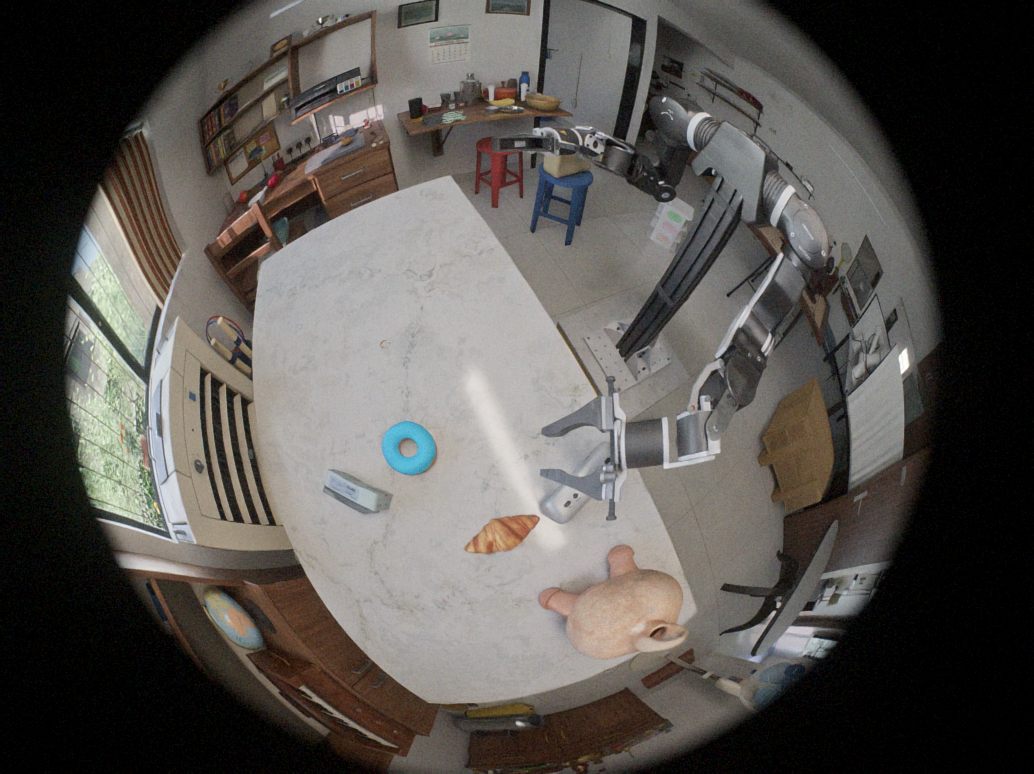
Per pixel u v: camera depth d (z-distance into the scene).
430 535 0.436
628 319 0.916
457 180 1.952
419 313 0.622
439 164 1.766
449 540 0.434
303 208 1.468
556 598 0.347
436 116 1.074
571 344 0.888
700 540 0.972
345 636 0.386
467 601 0.378
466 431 0.522
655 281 1.618
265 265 0.704
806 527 0.545
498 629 0.347
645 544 0.425
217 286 0.892
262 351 0.572
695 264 0.470
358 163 1.026
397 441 0.482
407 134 1.422
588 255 1.672
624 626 0.203
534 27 0.763
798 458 0.769
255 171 0.935
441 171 1.830
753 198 0.243
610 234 1.772
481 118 1.096
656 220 1.710
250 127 0.568
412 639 0.314
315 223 1.337
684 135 0.304
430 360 0.578
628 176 0.472
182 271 0.499
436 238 0.721
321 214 1.372
